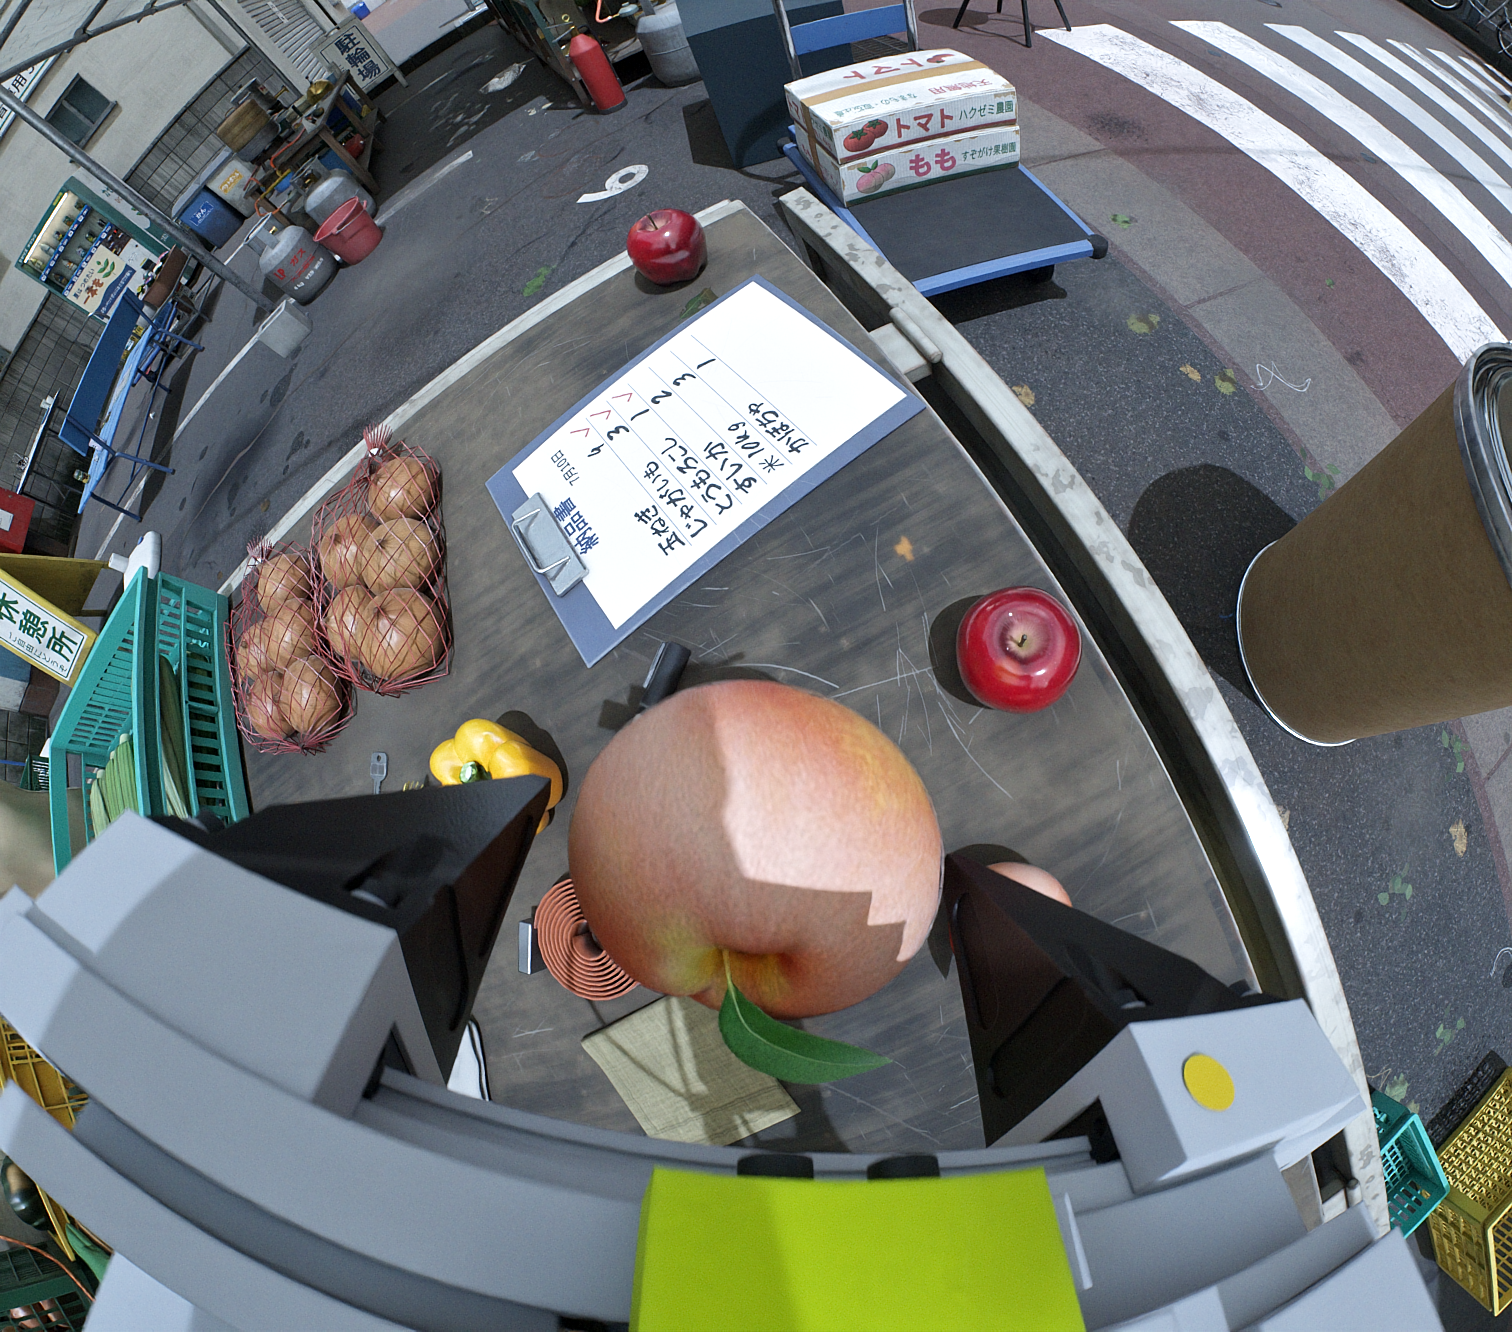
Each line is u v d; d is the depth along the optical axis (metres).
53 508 2.679
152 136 2.052
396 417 0.586
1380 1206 0.208
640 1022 0.371
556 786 0.400
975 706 0.375
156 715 0.428
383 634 0.422
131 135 1.866
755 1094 0.346
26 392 2.305
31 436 2.413
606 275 0.552
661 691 0.406
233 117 1.320
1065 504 0.418
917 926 0.101
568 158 1.713
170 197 2.599
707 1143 0.346
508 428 0.519
